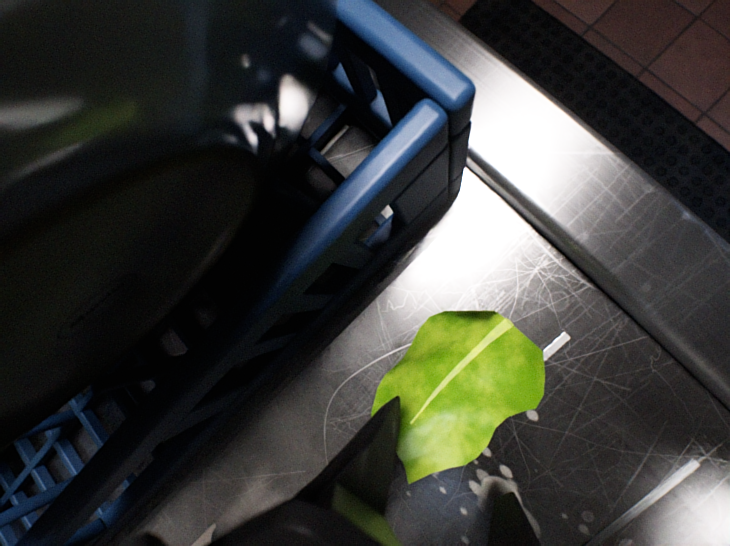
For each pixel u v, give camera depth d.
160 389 0.119
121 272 0.097
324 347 0.210
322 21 0.099
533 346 0.169
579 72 0.972
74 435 0.254
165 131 0.063
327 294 0.166
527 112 0.172
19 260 0.058
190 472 0.230
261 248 0.223
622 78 0.946
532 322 0.185
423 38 0.185
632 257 0.159
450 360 0.189
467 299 0.193
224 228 0.150
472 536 0.188
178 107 0.063
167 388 0.118
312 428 0.211
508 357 0.181
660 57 0.930
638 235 0.159
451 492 0.191
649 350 0.172
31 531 0.132
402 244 0.195
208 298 0.230
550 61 0.991
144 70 0.052
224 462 0.224
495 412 0.181
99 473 0.124
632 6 0.949
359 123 0.210
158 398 0.119
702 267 0.152
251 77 0.081
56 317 0.085
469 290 0.193
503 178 0.174
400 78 0.110
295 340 0.184
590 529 0.175
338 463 0.117
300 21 0.088
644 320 0.164
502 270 0.189
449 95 0.100
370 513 0.078
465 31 0.181
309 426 0.211
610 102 0.951
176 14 0.054
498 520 0.144
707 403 0.165
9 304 0.064
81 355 0.122
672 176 0.911
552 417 0.181
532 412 0.183
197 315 0.232
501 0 1.027
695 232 0.153
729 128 0.887
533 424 0.183
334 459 0.119
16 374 0.089
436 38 0.183
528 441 0.183
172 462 0.199
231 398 0.180
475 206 0.193
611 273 0.162
